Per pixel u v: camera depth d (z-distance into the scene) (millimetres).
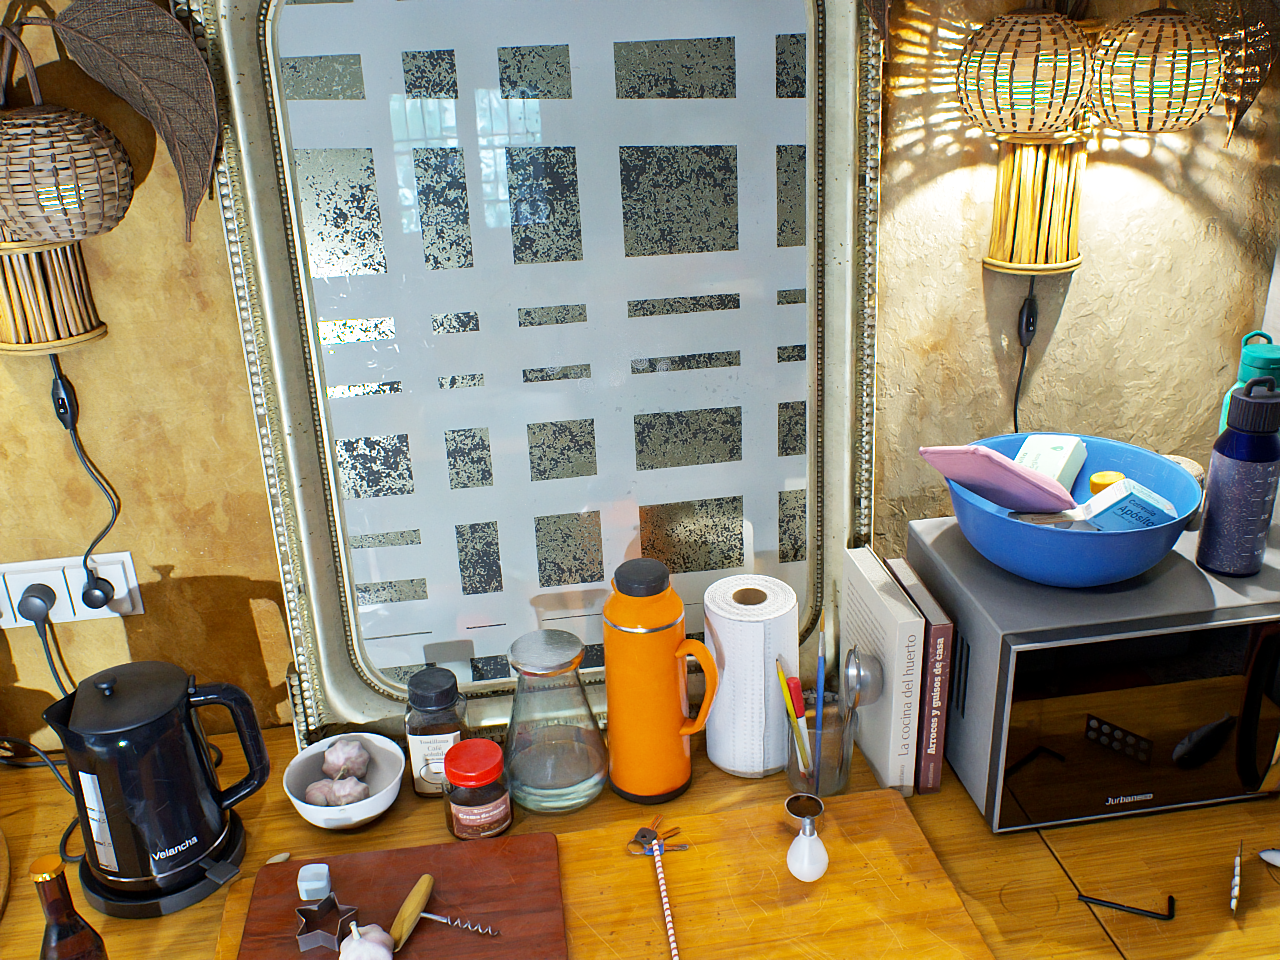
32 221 1175
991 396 1599
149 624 1547
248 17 1249
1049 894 1292
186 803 1305
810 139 1383
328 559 1461
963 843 1369
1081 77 1278
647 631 1355
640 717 1401
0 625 1513
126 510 1481
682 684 1412
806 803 1387
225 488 1489
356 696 1520
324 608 1469
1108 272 1552
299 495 1411
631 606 1361
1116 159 1493
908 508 1648
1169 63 1282
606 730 1594
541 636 1434
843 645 1557
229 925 1267
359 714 1520
